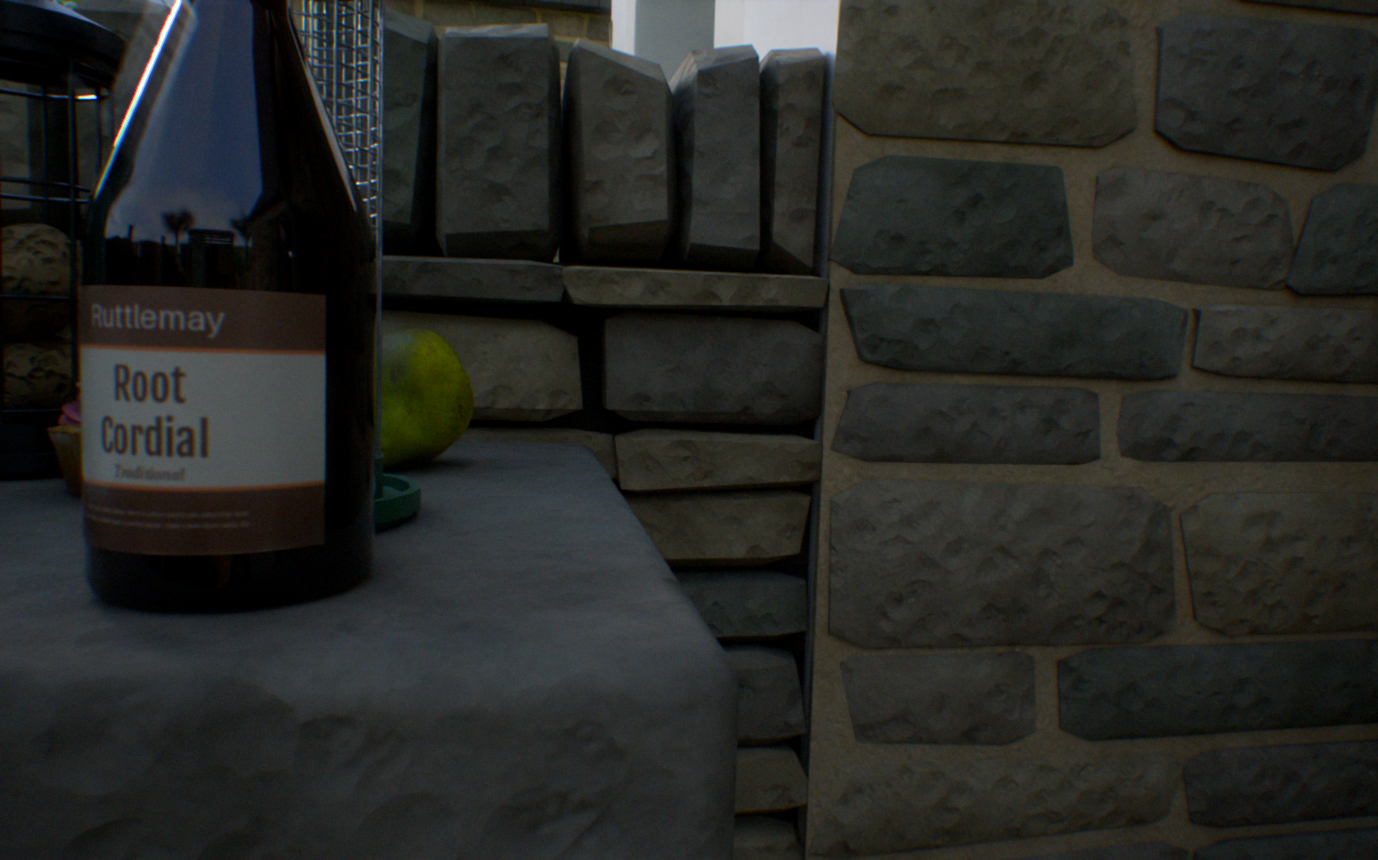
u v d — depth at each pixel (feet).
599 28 14.670
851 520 2.408
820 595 2.426
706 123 2.274
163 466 0.736
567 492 1.432
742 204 2.284
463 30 2.173
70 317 1.501
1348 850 2.768
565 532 1.132
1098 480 2.556
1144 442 2.561
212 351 0.735
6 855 0.615
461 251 2.238
